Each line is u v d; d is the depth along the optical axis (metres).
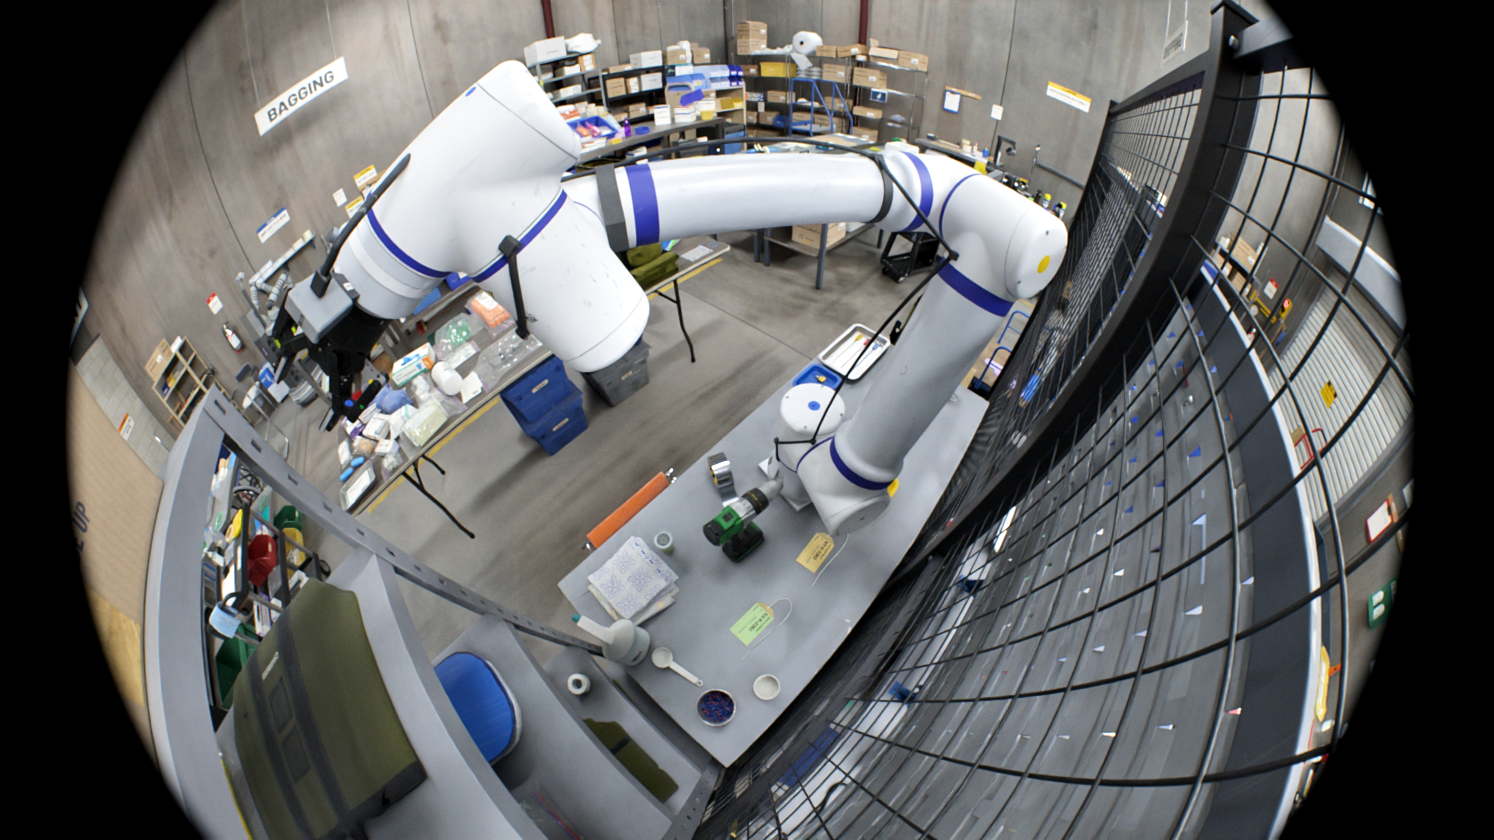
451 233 0.189
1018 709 0.229
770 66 4.576
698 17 4.386
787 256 3.463
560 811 0.321
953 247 0.464
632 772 0.581
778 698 0.764
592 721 0.658
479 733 0.354
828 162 0.409
